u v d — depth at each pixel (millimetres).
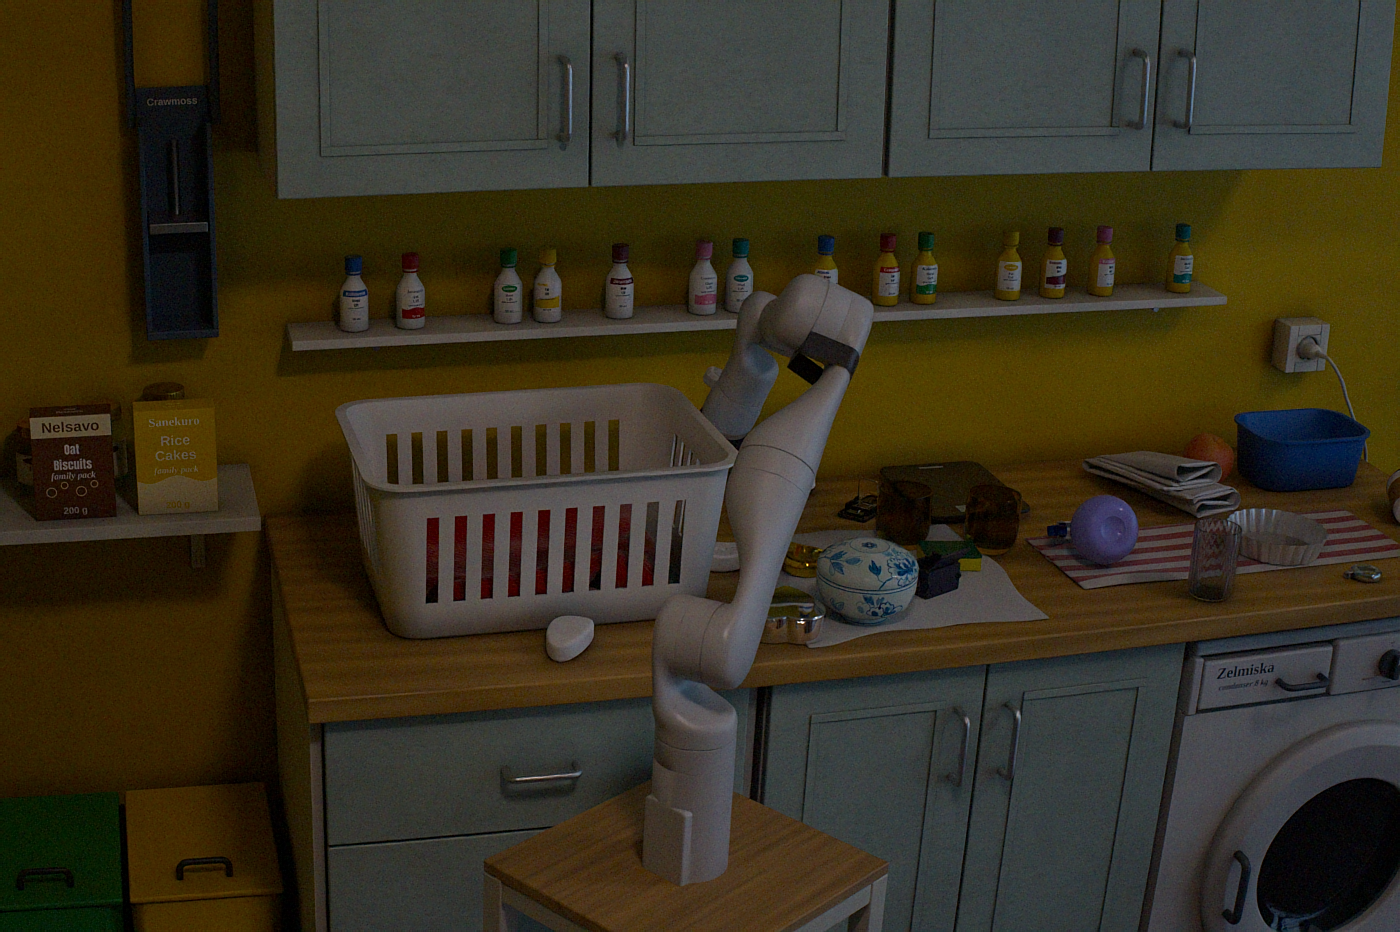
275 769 3077
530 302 2907
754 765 2549
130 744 3029
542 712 2434
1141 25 2573
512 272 2831
